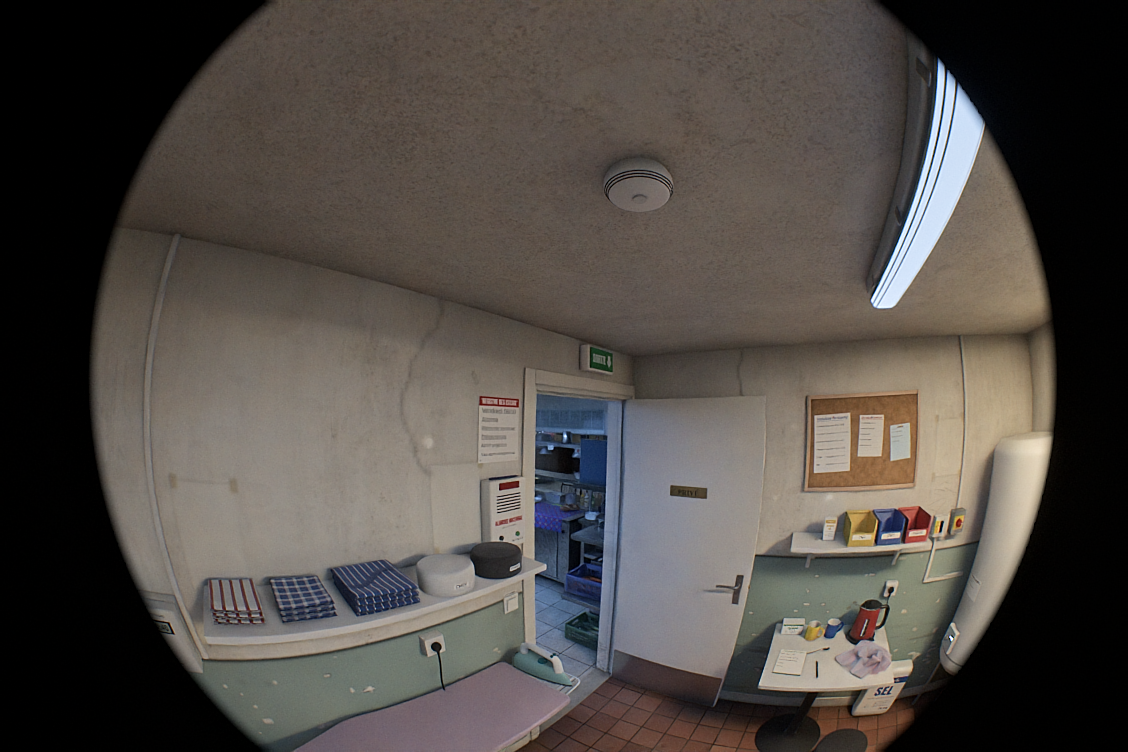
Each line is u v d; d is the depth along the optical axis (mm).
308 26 126
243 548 511
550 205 591
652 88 304
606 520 2144
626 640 1869
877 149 277
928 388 1094
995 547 425
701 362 1937
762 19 161
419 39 210
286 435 680
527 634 1299
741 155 400
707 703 1407
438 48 230
